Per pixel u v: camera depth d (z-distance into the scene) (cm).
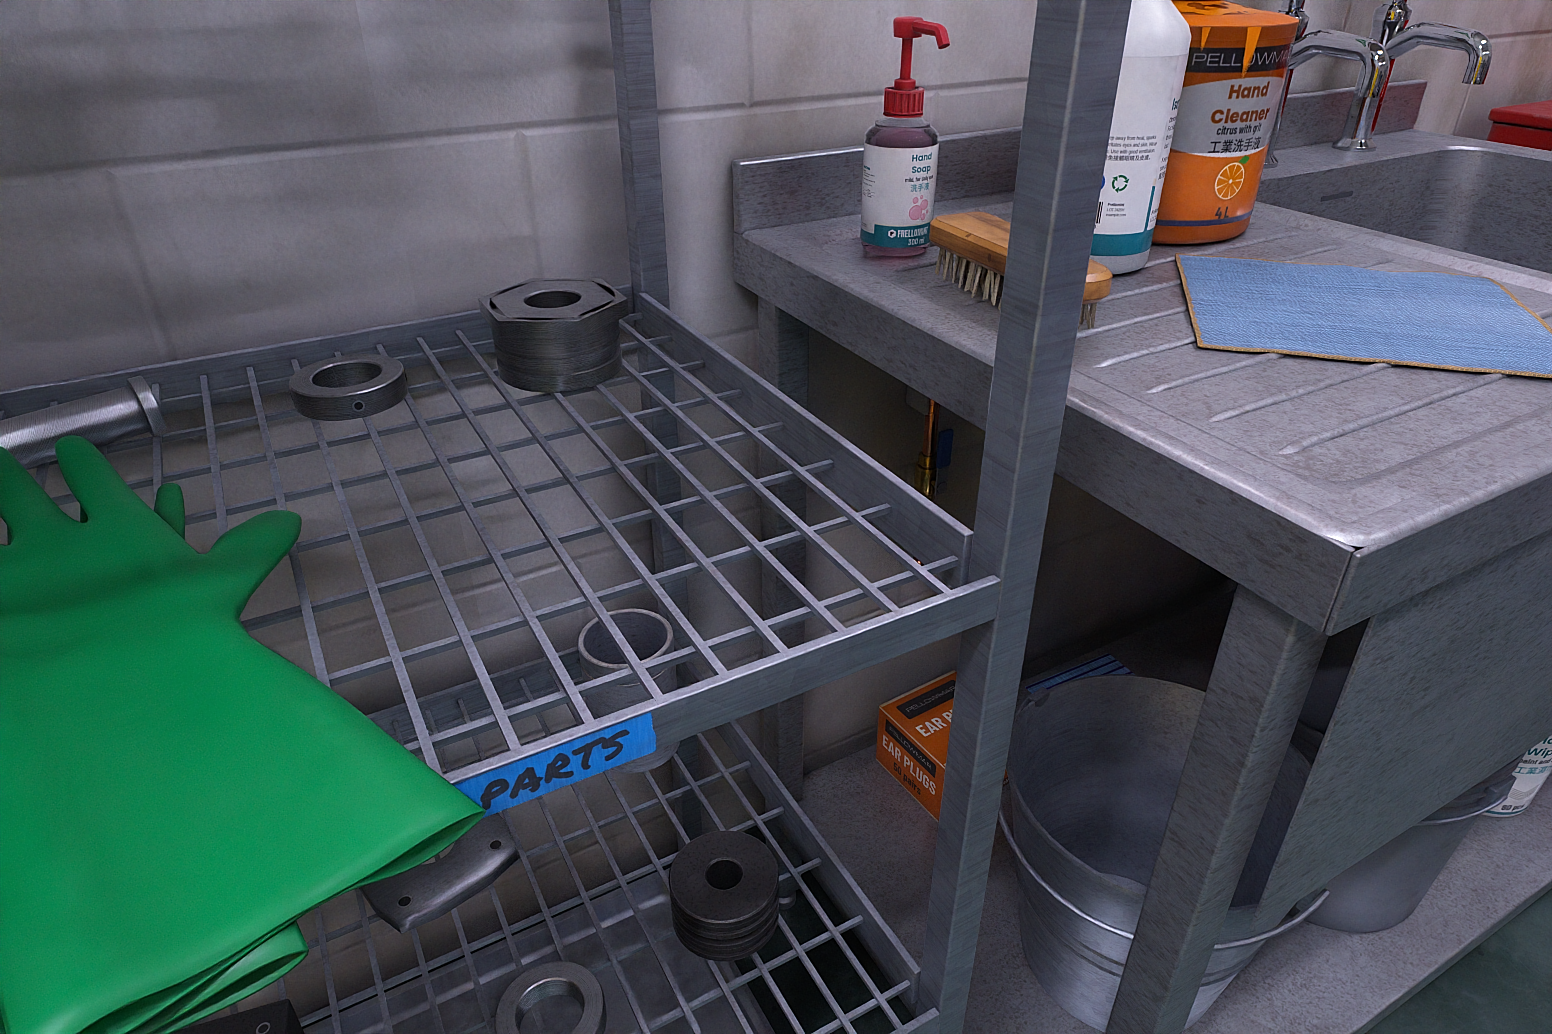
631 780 112.9
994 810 57.0
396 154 71.1
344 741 35.4
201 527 76.3
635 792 114.1
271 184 68.1
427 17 68.2
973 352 61.9
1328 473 49.4
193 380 69.0
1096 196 38.9
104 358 67.9
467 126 72.6
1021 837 90.3
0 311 63.8
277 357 71.1
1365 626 110.5
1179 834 58.1
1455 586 50.8
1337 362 61.9
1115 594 146.0
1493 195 117.9
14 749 33.0
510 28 71.1
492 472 86.5
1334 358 61.7
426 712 91.1
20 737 33.6
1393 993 98.5
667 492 91.2
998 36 91.9
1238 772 52.8
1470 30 103.3
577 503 92.3
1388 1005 97.5
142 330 68.3
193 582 41.5
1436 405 56.3
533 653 97.7
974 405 63.0
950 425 112.3
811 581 112.7
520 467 87.6
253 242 69.2
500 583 92.1
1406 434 53.1
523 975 66.3
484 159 74.3
